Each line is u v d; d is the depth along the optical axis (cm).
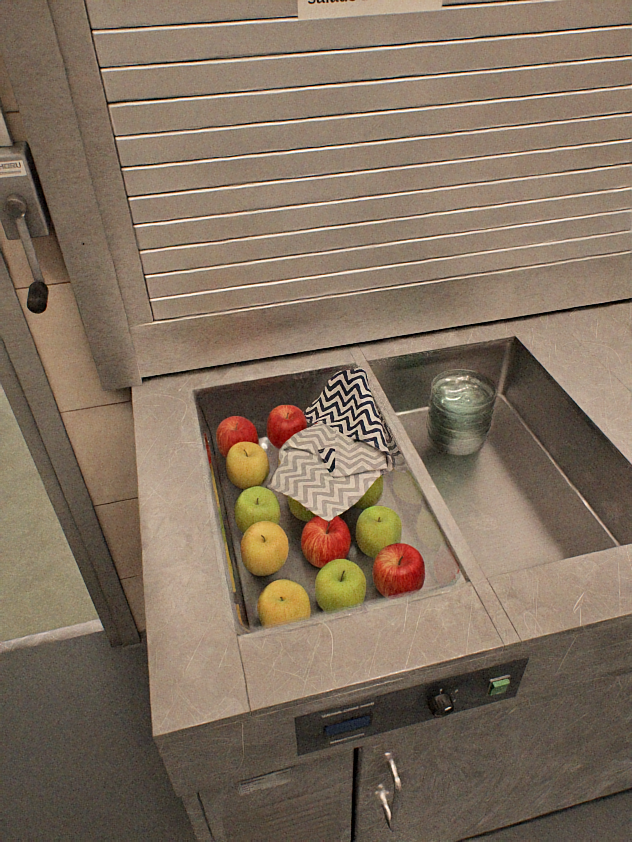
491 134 107.1
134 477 139.2
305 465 105.7
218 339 118.0
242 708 72.4
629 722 106.6
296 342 122.7
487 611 81.1
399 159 105.8
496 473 122.2
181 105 92.8
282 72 93.4
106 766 151.3
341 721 78.7
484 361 133.2
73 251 100.1
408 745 90.3
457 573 105.2
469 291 125.3
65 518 141.1
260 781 89.4
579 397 113.0
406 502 117.1
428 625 79.7
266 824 98.3
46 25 81.7
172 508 95.3
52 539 203.0
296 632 79.4
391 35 94.0
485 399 139.2
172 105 92.6
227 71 91.6
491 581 84.4
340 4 89.9
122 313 108.6
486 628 79.3
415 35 94.8
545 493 118.1
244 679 75.0
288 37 90.9
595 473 112.1
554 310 133.7
